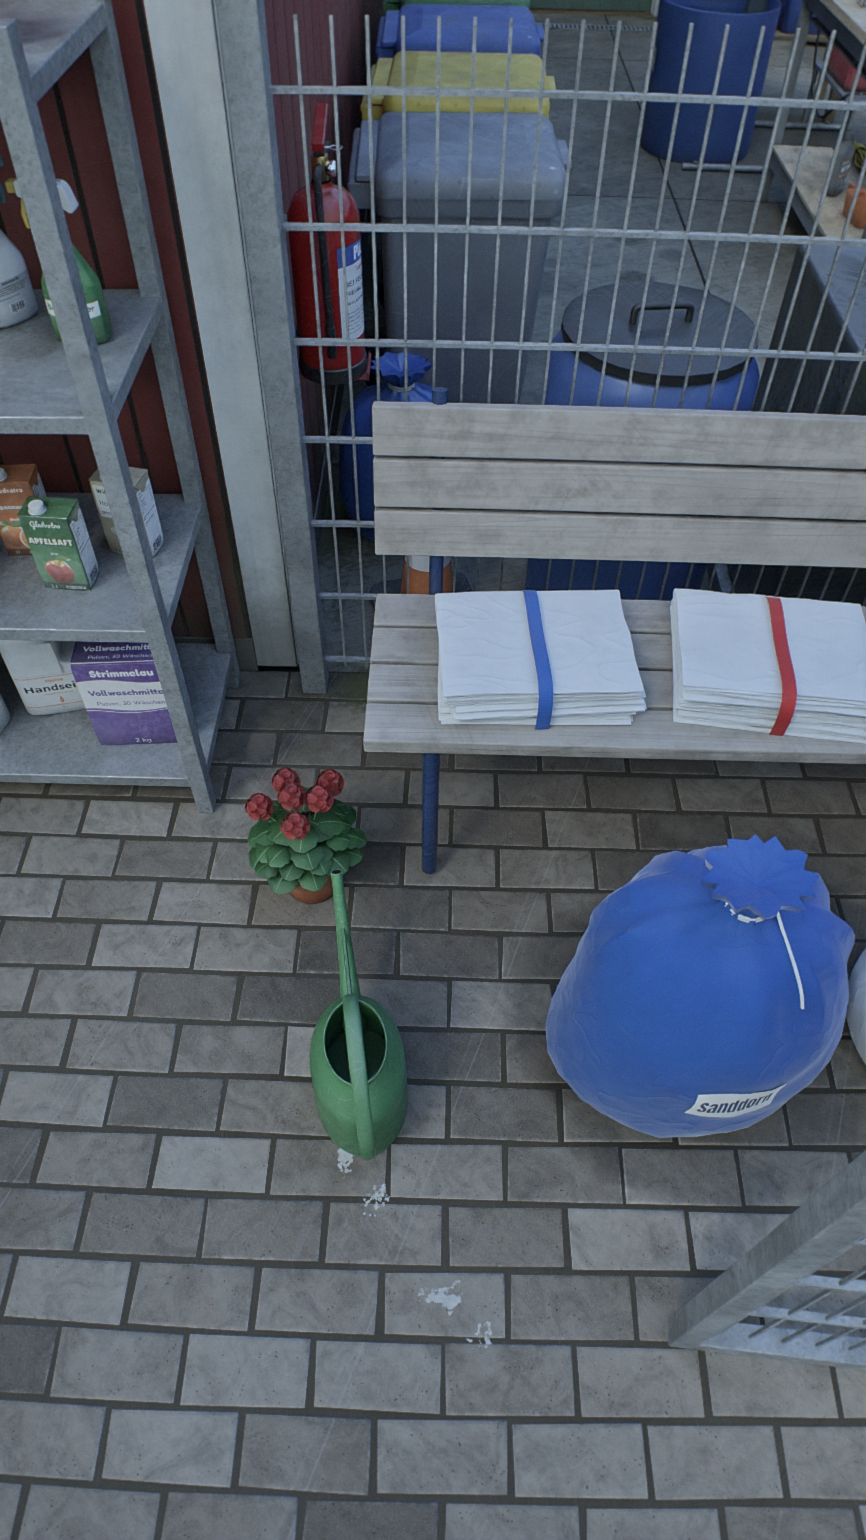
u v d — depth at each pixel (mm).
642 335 1962
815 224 1539
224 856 2097
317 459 2712
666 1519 1371
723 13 4173
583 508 1819
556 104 5230
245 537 2123
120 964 1934
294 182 2165
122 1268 1581
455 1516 1374
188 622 2332
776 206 4366
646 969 1404
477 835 2140
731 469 1766
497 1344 1518
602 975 1475
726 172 4622
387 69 2861
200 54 1416
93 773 2085
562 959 1949
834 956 1415
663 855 1549
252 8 1310
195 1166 1688
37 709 2167
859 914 2020
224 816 2166
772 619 1771
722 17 4184
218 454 1970
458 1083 1789
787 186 4026
